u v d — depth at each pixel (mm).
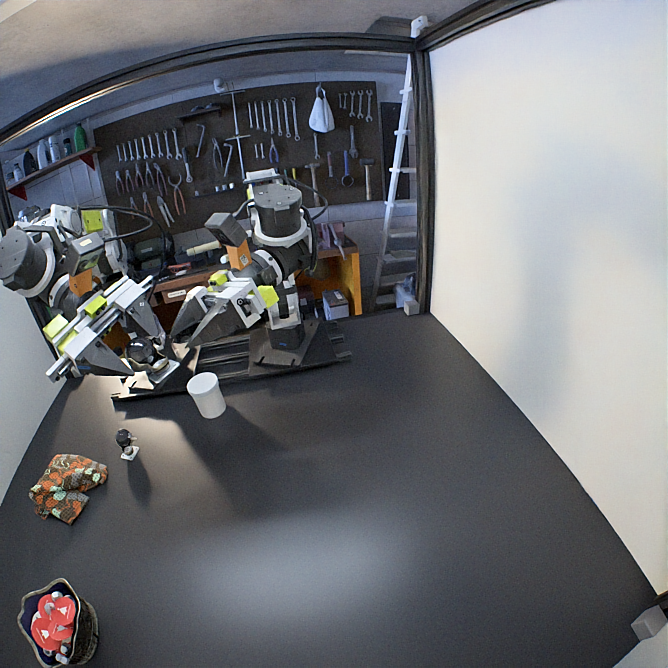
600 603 235
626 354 328
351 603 334
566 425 467
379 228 2409
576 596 262
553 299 471
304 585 362
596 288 371
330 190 2133
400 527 434
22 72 501
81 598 267
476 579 336
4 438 483
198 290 424
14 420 539
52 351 764
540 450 510
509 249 565
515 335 599
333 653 270
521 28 309
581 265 392
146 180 1738
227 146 1798
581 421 429
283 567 388
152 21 623
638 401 308
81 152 1380
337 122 1883
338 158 2022
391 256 2191
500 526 402
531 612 268
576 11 200
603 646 176
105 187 1675
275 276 410
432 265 918
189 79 1409
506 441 546
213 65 1278
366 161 2023
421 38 537
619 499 328
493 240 609
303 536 434
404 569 372
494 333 675
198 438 624
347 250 1789
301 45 536
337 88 1750
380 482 513
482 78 463
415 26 923
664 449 255
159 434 633
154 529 432
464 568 356
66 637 180
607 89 233
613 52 191
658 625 142
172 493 502
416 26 917
